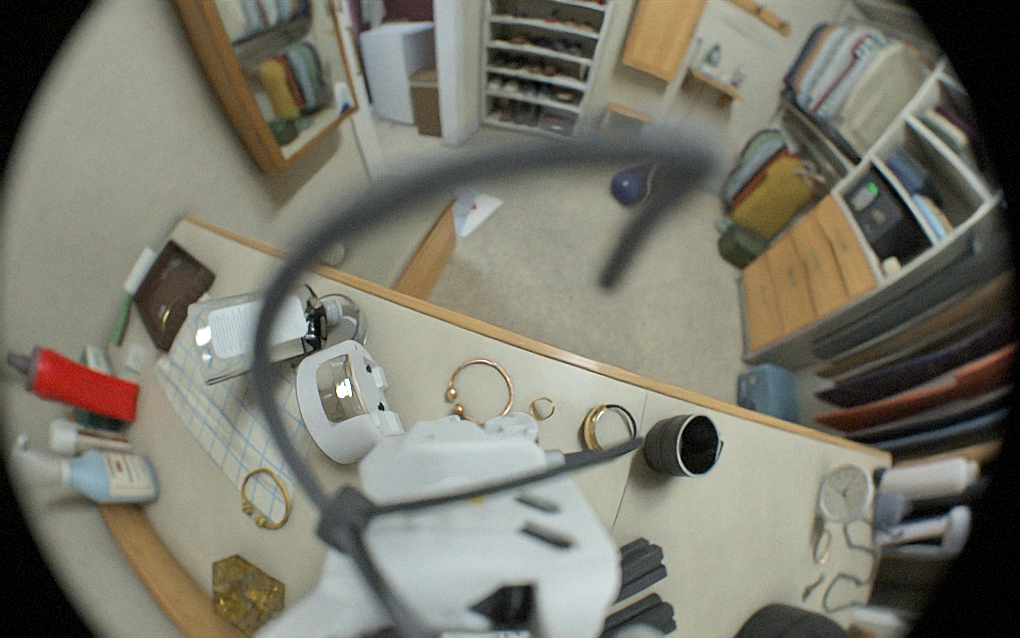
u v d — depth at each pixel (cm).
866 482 12.8
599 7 89.7
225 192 46.9
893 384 32.7
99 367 16.0
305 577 16.5
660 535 21.1
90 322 16.6
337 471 22.4
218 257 31.9
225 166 43.4
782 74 79.8
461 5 89.8
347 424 16.4
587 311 133.7
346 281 31.3
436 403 26.3
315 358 18.4
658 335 130.9
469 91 155.9
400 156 178.7
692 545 20.2
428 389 26.8
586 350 125.2
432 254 109.4
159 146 23.1
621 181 156.1
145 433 18.1
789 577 15.2
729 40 84.0
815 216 80.0
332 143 78.0
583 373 28.5
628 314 134.7
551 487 6.9
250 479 20.0
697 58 107.9
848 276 58.9
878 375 36.3
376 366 25.6
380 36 126.7
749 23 65.3
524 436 9.0
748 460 24.3
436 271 121.0
